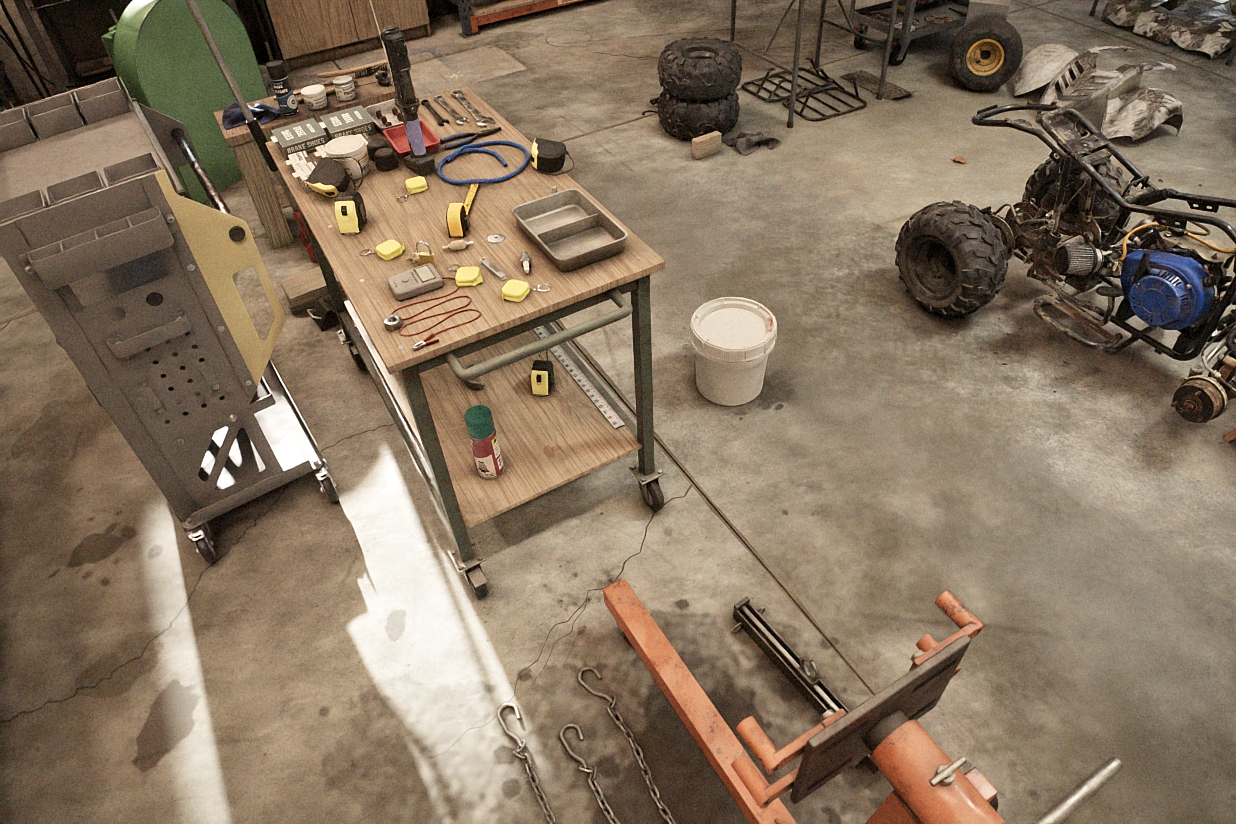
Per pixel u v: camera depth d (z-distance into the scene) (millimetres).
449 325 1527
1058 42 4461
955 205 2521
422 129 2123
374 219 1820
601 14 5030
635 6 5113
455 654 1906
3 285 3151
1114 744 1671
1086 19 4721
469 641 1929
